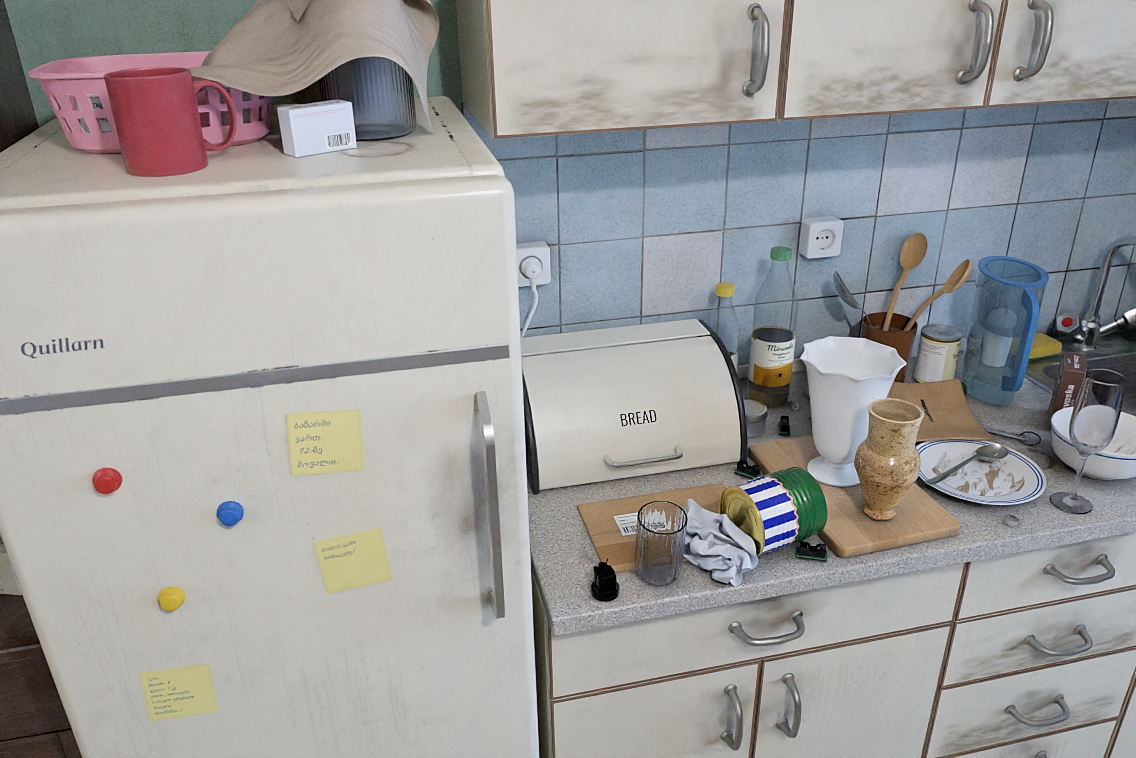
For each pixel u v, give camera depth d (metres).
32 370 0.857
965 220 1.730
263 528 0.990
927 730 1.496
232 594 1.018
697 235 1.610
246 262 0.861
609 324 1.645
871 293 1.752
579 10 1.110
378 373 0.943
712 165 1.559
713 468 1.466
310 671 1.091
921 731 1.494
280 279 0.876
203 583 1.002
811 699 1.393
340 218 0.864
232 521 0.961
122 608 0.992
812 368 1.310
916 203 1.688
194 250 0.845
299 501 0.986
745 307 1.698
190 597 1.006
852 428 1.325
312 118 0.979
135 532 0.956
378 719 1.149
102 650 1.009
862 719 1.444
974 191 1.707
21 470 0.897
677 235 1.601
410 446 0.989
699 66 1.175
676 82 1.177
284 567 1.018
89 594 0.975
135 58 1.109
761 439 1.548
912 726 1.482
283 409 0.935
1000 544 1.283
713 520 1.281
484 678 1.162
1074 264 1.838
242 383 0.910
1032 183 1.730
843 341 1.388
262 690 1.086
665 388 1.445
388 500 1.013
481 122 1.239
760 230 1.636
